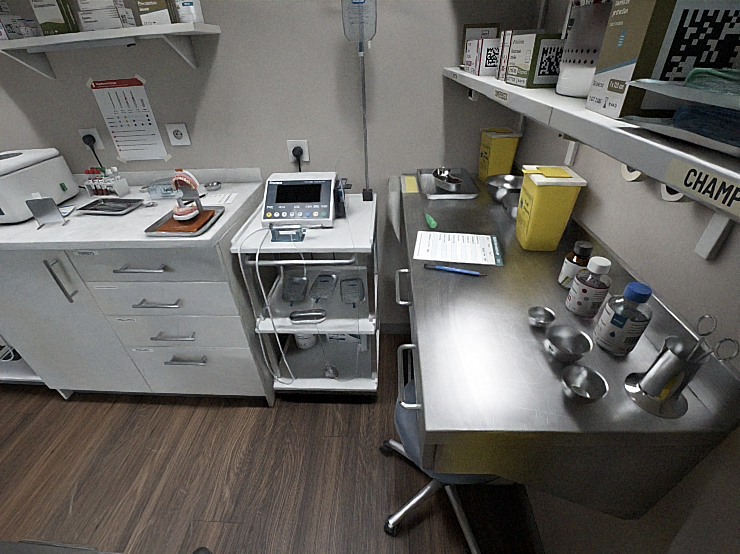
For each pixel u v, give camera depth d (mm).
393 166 1361
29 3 1084
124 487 1245
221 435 1416
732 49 259
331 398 1555
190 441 1397
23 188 1133
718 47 259
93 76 1211
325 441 1383
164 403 1555
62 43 1018
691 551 490
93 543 1093
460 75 870
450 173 1344
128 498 1213
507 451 480
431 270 777
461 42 1112
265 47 1144
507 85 583
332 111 1254
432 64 1153
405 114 1248
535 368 534
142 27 965
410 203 1109
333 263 1031
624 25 289
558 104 387
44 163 1206
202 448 1370
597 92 334
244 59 1167
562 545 879
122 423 1472
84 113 1288
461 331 609
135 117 1288
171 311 1193
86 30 1030
